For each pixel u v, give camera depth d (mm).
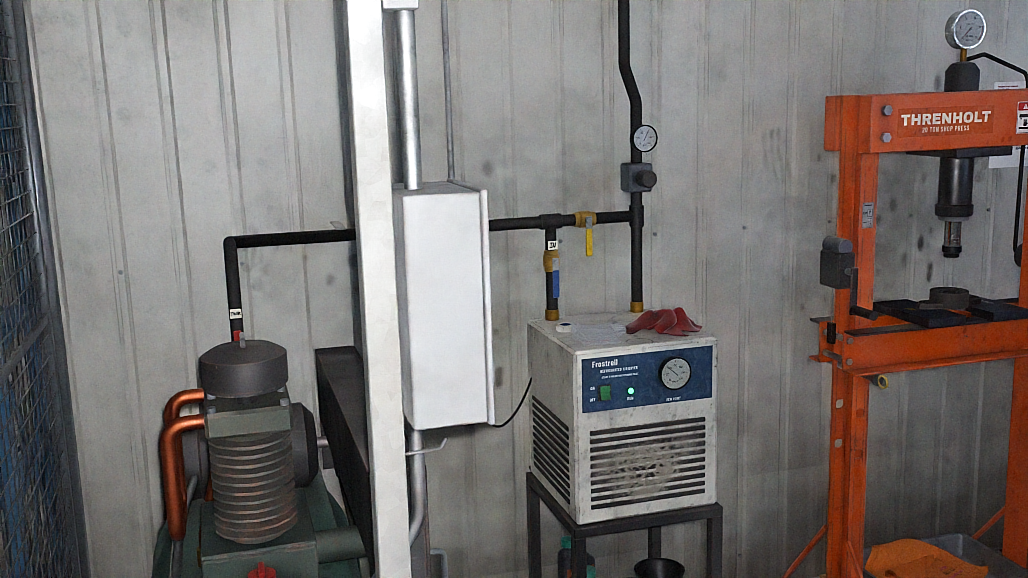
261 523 1703
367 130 1181
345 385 2110
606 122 2948
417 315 1167
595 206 2975
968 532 3618
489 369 1202
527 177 2898
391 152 2772
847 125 2766
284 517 1726
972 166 2807
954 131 2692
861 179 2700
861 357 2791
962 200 2814
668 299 3099
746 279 3175
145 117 2576
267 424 1654
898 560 3201
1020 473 3100
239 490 1682
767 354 3237
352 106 1173
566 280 2994
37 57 2482
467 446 3002
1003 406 3551
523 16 2812
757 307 3195
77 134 2538
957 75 2758
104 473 2703
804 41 3077
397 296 1228
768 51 3049
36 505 2383
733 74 3029
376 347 1231
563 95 2889
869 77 3165
